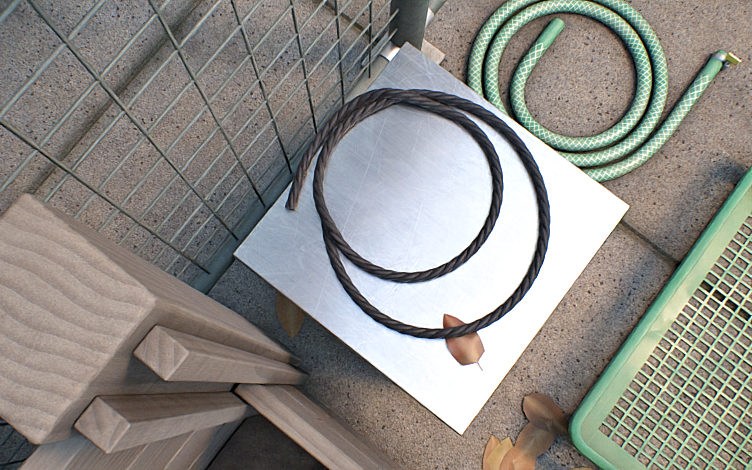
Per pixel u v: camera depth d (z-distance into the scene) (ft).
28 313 1.078
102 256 1.096
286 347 3.557
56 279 1.086
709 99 3.898
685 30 3.958
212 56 2.027
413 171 2.843
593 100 3.892
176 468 2.358
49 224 1.099
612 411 3.638
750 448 3.614
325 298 2.762
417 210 2.818
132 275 1.107
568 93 3.897
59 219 1.106
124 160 1.980
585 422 3.620
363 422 3.621
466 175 2.841
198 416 1.590
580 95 3.896
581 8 3.913
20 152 3.826
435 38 3.941
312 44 2.613
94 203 3.786
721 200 3.811
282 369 2.453
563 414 3.634
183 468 2.498
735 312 3.711
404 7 3.189
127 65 3.905
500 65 3.920
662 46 3.943
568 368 3.669
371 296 2.765
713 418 3.636
